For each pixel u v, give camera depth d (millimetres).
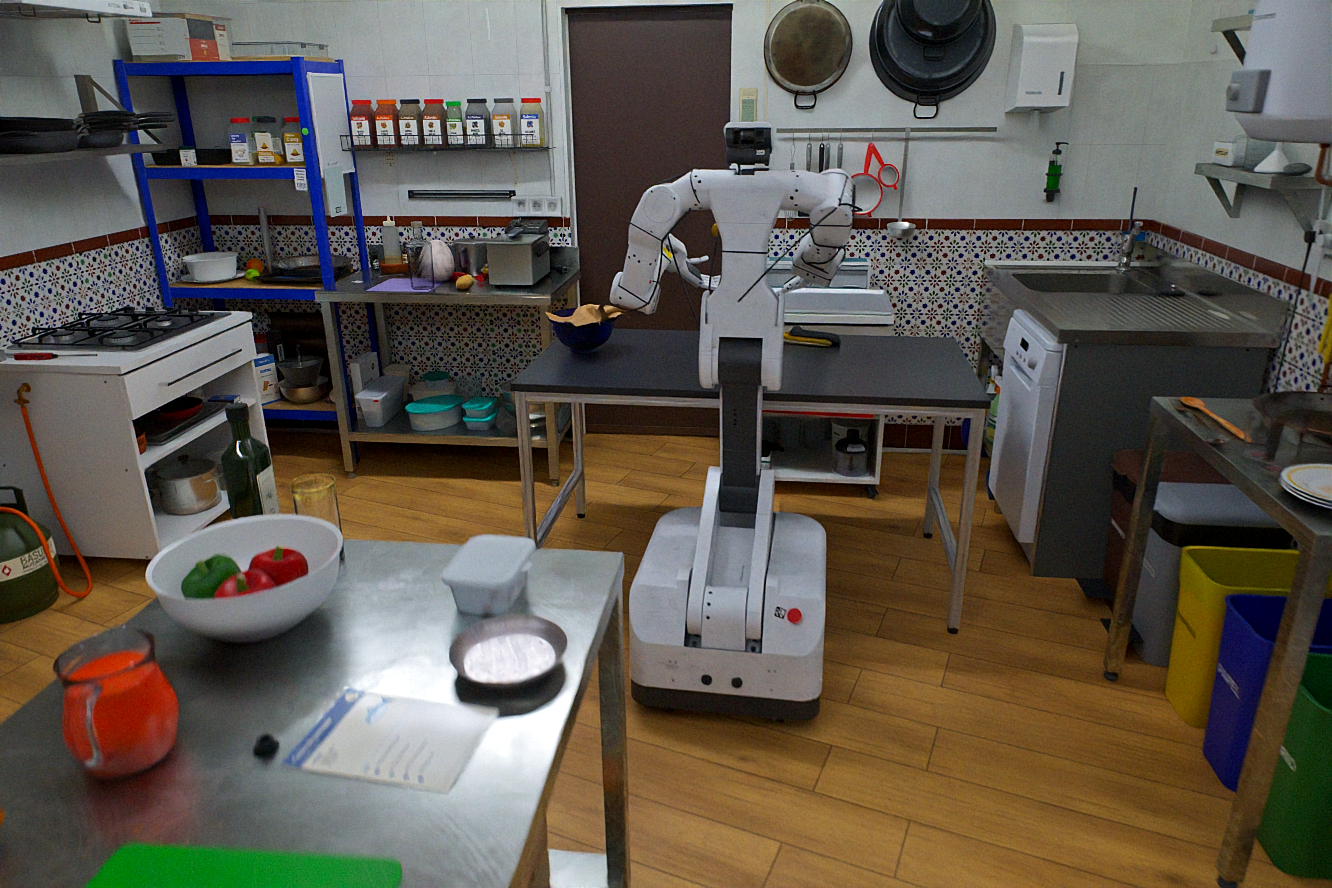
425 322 4406
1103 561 3165
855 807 2193
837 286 3953
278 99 4115
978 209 3924
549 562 1513
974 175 3878
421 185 4175
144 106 3959
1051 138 3791
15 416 3122
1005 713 2516
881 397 2639
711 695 2445
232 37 4044
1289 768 1947
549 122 3985
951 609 2855
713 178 2364
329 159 3899
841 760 2347
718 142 4046
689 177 2377
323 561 1413
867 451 4110
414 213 4225
